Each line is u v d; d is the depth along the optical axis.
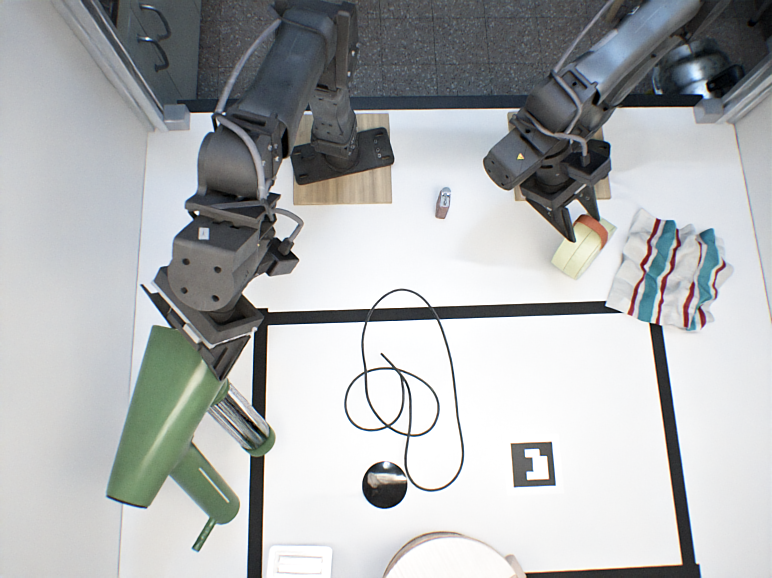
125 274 1.001
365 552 0.957
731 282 1.089
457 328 1.050
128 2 1.394
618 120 1.161
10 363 0.668
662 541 0.976
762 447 1.019
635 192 1.126
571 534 0.974
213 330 0.590
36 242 0.729
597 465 1.002
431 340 1.044
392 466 0.980
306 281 1.061
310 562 0.847
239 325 0.614
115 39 0.890
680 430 1.021
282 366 1.024
